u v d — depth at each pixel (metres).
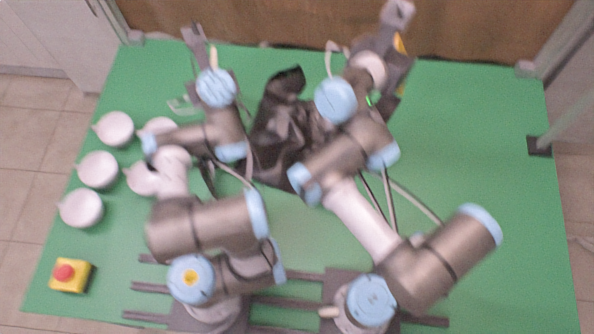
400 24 0.672
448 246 0.583
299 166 0.649
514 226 1.061
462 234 0.589
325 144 1.164
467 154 1.149
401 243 0.590
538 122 1.187
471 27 1.163
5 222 1.843
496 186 1.108
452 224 0.607
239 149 0.776
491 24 1.148
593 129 1.841
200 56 0.854
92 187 1.128
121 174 1.142
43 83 2.157
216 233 0.604
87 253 1.052
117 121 1.178
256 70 1.282
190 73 1.282
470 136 1.172
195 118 1.213
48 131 2.035
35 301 1.005
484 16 1.123
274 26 1.265
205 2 1.197
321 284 1.010
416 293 0.557
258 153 1.149
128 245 1.059
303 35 1.281
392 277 0.579
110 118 1.162
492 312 0.976
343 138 0.663
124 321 0.982
